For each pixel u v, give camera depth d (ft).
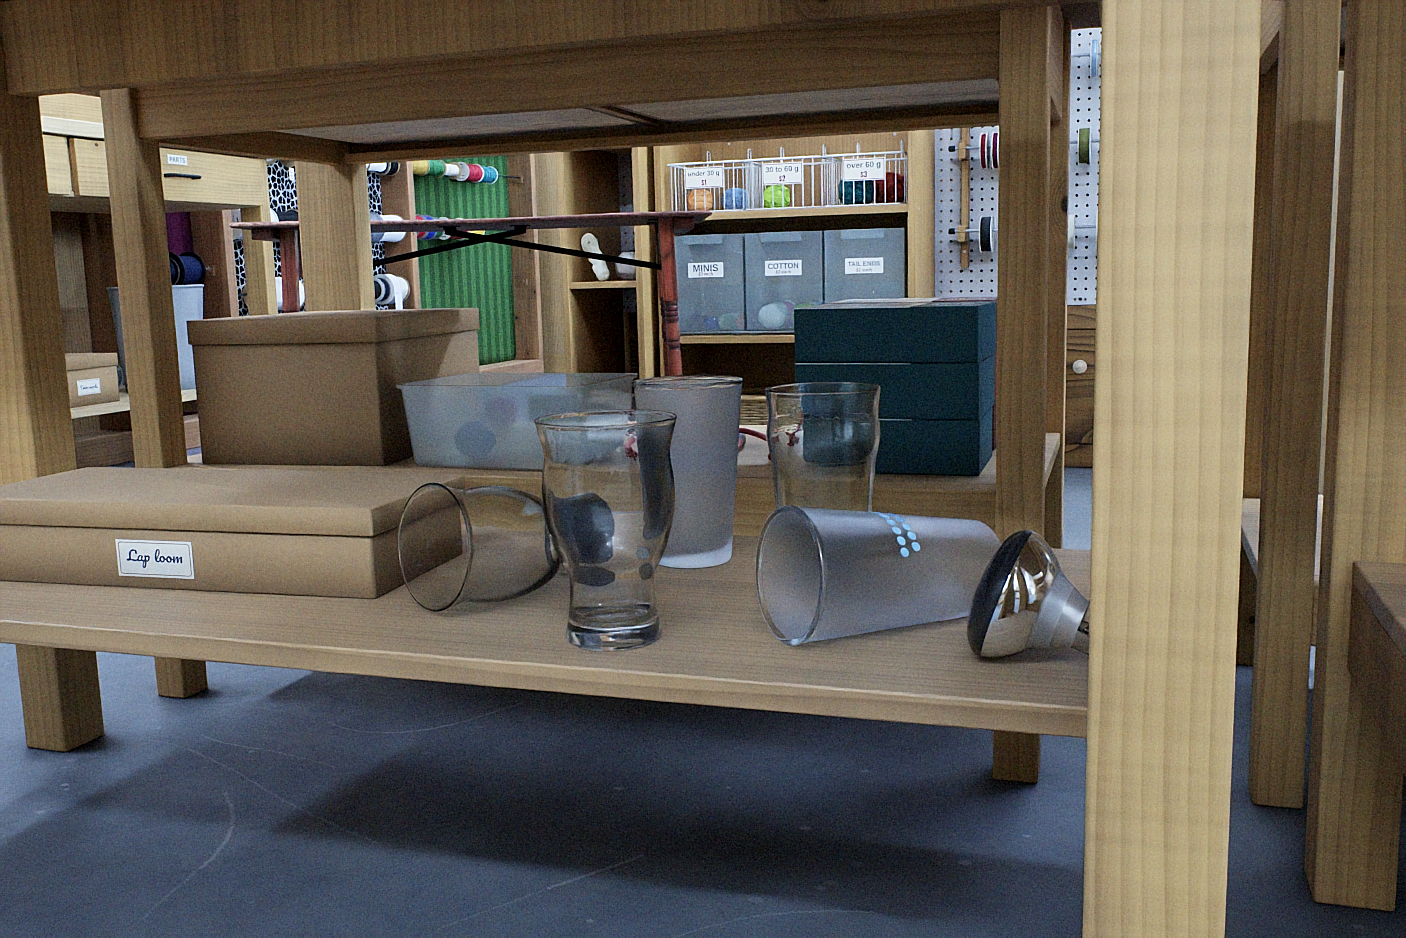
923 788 4.205
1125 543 1.781
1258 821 3.889
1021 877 3.579
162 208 5.118
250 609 3.047
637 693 2.502
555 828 3.979
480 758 4.573
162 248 5.124
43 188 4.571
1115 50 1.687
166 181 10.432
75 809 4.220
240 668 5.712
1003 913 3.384
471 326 5.783
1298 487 3.816
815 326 4.540
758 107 5.301
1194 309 1.705
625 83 4.316
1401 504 3.172
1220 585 1.749
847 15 3.465
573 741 4.714
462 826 4.012
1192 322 1.709
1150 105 1.684
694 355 11.092
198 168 10.789
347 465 5.067
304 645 2.743
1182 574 1.763
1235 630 1.756
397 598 3.114
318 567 3.135
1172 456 1.743
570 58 4.365
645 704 5.094
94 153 9.695
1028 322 3.992
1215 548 1.744
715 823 3.984
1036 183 3.920
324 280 7.175
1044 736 4.633
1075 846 3.759
